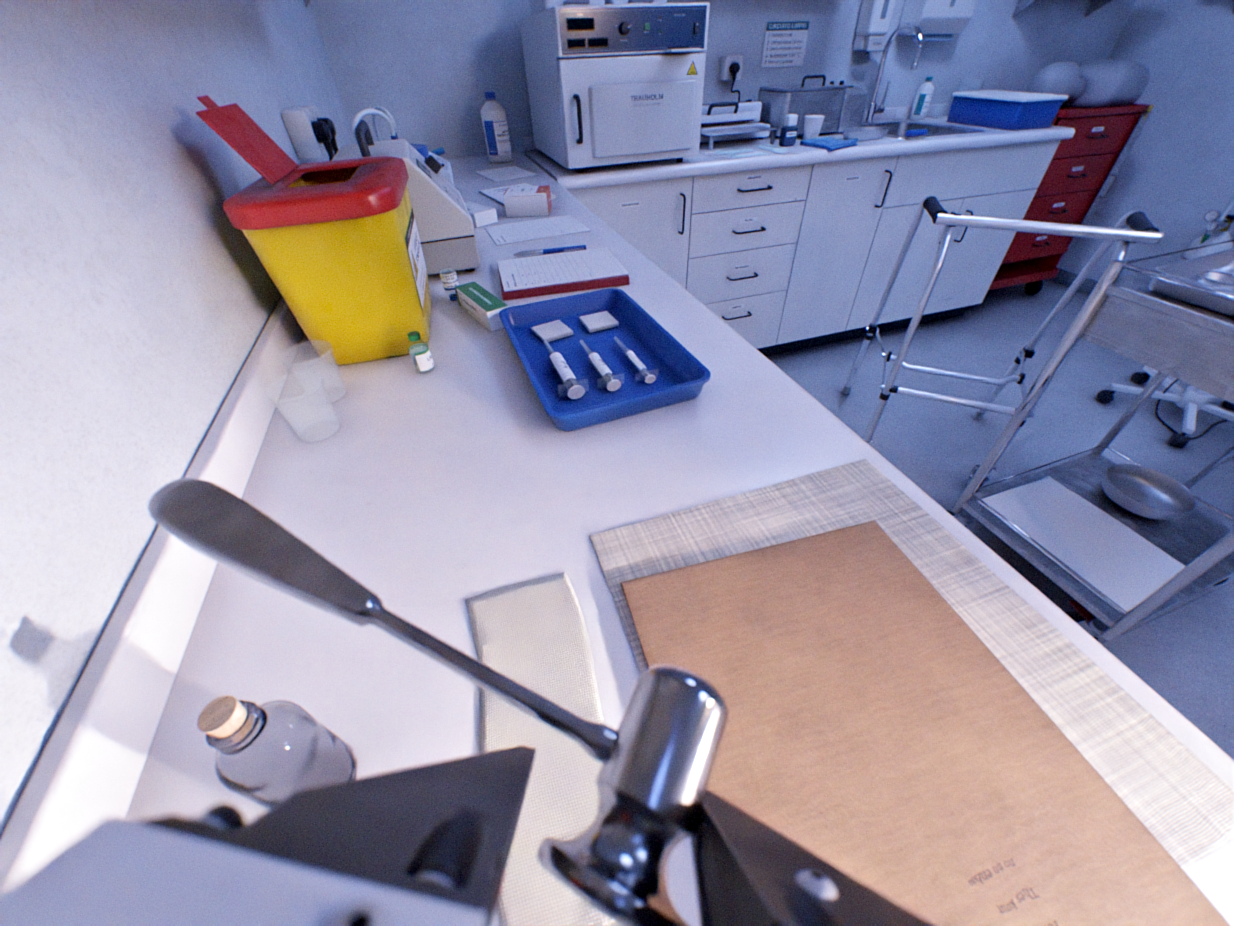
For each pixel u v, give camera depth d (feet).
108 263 1.189
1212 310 2.706
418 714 0.943
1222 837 0.740
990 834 0.750
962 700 0.907
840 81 6.489
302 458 1.566
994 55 7.458
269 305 2.110
